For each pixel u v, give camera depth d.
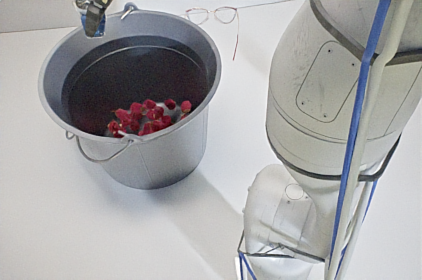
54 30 1.124
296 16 0.242
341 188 0.221
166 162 0.745
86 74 0.812
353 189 0.219
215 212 0.797
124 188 0.837
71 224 0.798
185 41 0.792
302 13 0.234
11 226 0.803
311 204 0.419
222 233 0.772
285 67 0.239
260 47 1.055
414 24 0.189
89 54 0.799
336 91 0.218
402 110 0.228
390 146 0.269
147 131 0.892
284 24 1.100
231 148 0.881
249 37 1.079
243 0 1.132
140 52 0.848
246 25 1.106
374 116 0.224
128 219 0.797
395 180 0.820
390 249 0.743
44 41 1.101
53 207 0.821
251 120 0.922
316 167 0.276
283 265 0.509
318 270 0.726
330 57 0.214
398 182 0.818
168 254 0.754
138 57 0.857
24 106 0.975
